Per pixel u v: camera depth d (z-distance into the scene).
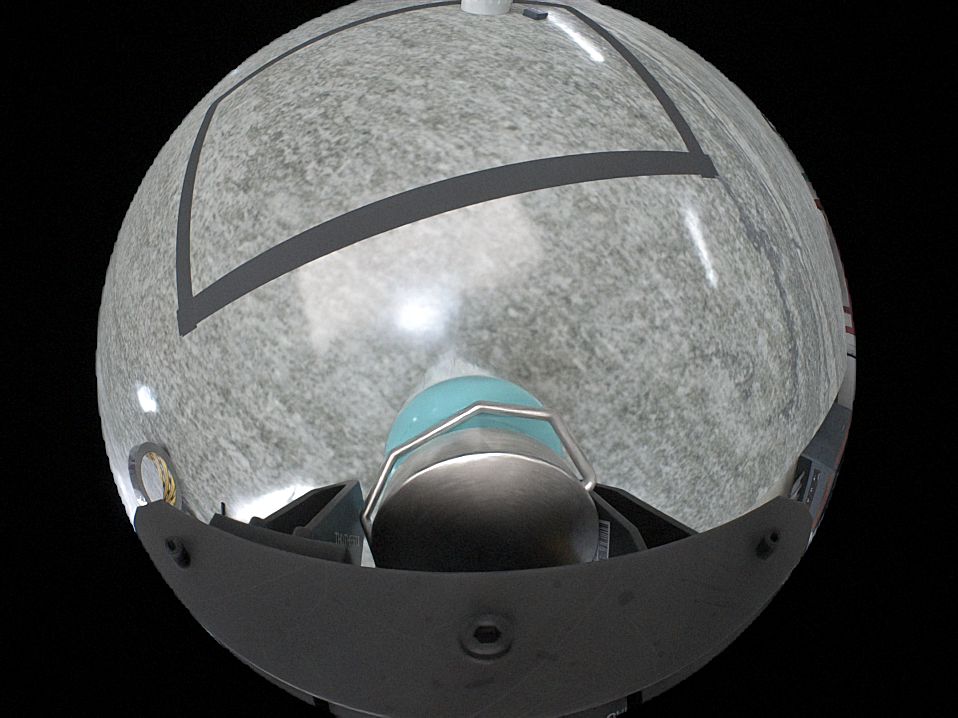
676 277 0.289
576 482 0.071
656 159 0.275
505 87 0.259
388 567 0.070
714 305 0.295
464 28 0.243
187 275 0.258
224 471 0.283
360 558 0.087
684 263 0.288
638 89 0.264
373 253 0.272
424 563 0.071
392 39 0.240
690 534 0.066
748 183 0.283
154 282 0.252
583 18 0.240
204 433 0.277
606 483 0.306
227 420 0.278
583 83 0.261
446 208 0.271
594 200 0.278
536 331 0.287
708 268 0.291
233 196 0.253
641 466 0.307
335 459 0.288
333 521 0.071
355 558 0.083
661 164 0.276
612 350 0.292
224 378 0.273
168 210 0.242
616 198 0.278
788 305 0.304
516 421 0.114
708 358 0.300
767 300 0.300
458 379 0.123
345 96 0.250
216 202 0.252
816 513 0.752
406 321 0.280
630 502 0.082
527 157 0.270
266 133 0.247
